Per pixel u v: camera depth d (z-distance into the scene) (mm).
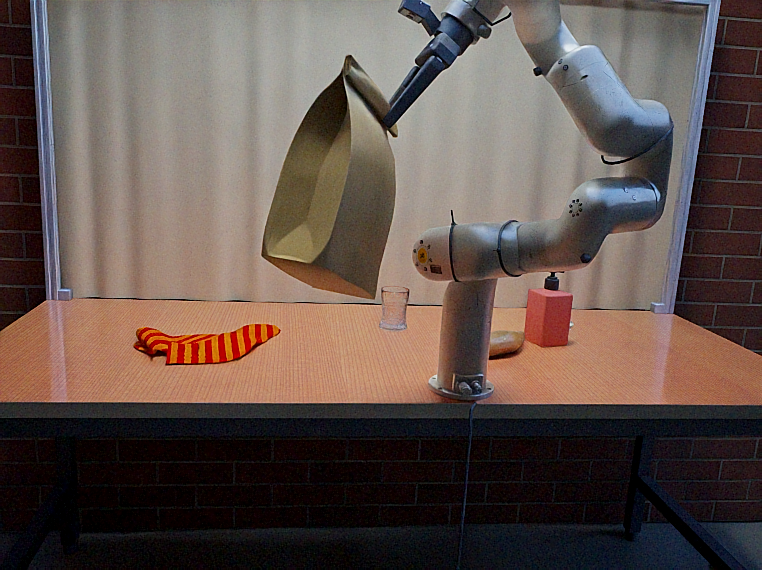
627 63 1877
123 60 1726
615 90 956
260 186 1824
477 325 1239
